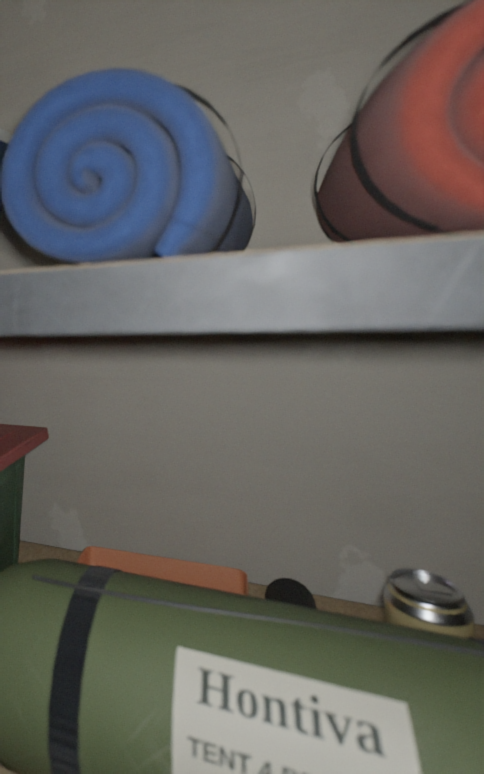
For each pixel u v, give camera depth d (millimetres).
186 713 339
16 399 871
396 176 304
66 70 832
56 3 840
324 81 670
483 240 230
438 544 616
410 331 629
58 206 366
